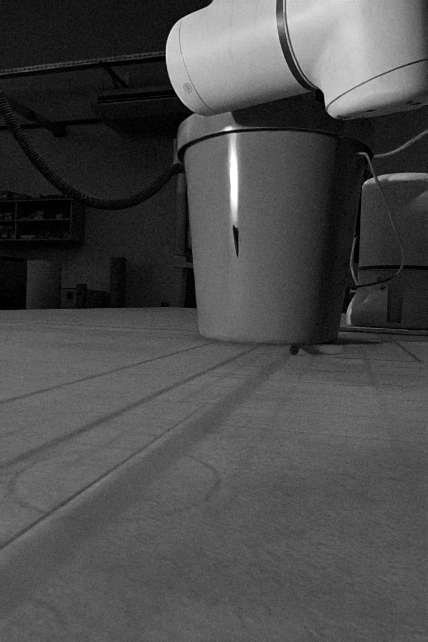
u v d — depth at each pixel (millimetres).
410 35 368
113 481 140
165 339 634
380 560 100
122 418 214
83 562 96
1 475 141
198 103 507
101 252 5422
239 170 584
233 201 593
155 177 5238
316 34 399
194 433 194
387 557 102
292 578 93
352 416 231
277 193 577
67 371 341
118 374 336
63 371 341
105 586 88
